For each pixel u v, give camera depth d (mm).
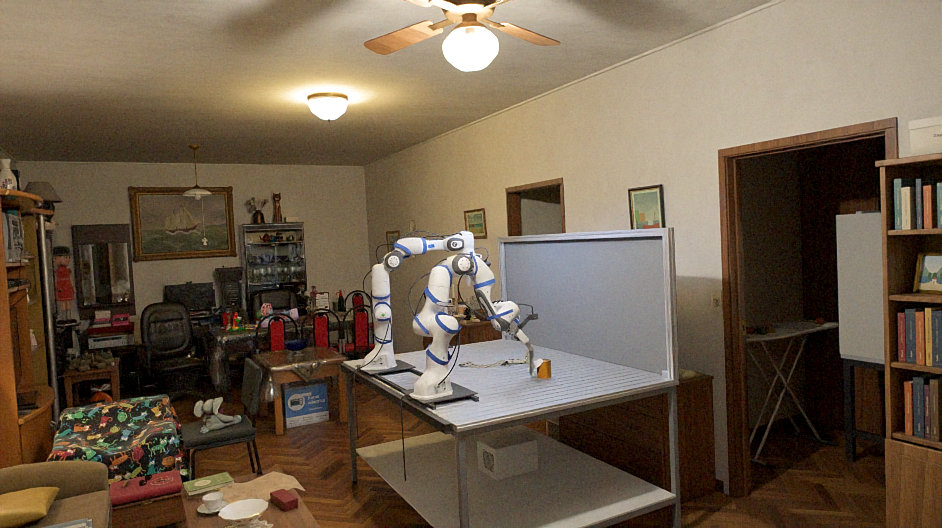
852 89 2854
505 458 3474
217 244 7927
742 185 4494
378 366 3643
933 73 2562
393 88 4555
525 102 5170
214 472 4425
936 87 2556
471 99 5040
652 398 3487
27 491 2827
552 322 4106
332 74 4103
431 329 2941
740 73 3369
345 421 5507
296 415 5469
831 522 3220
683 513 3412
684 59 3700
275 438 5155
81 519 2691
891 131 2707
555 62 4089
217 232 7922
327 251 8654
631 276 3394
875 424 4413
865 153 4355
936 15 2538
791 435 4580
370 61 3856
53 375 5419
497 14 3160
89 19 2944
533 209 5874
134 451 3653
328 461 4536
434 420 2661
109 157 6986
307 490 4010
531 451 3557
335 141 6707
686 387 3535
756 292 4585
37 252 5316
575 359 3760
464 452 2560
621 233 3399
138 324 7504
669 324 3109
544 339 4205
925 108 2596
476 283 3114
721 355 3601
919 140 2398
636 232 3293
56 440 3732
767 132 3250
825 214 4637
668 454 3469
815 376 4788
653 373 3284
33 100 4360
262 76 4064
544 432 4953
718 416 3648
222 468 4499
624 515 2979
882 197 2477
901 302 2535
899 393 2535
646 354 3327
